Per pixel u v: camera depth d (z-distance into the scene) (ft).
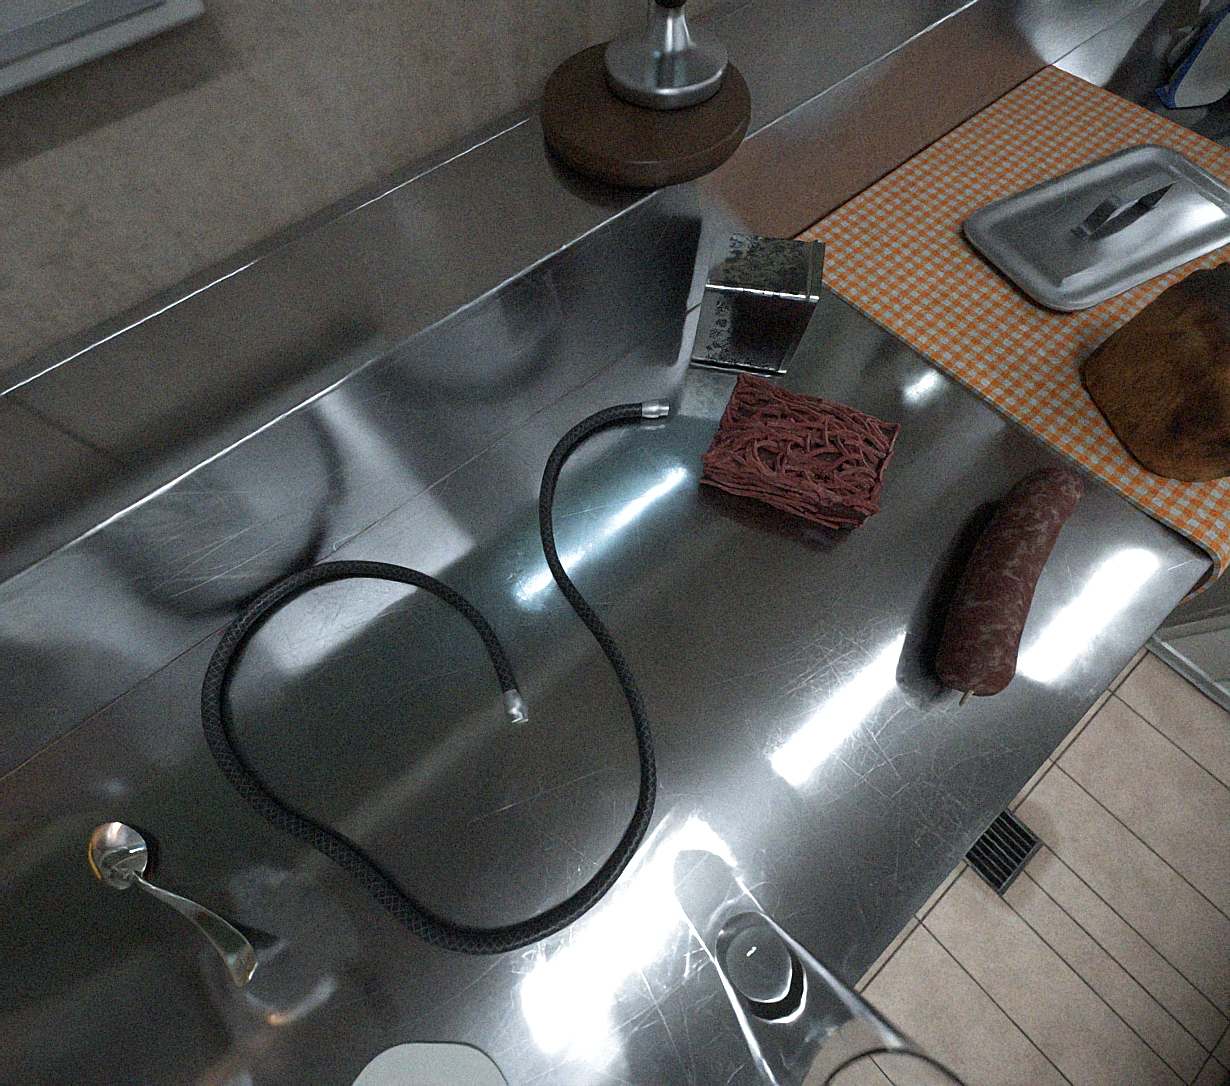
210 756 1.042
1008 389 1.315
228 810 1.006
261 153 0.910
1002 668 0.930
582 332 1.200
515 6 0.997
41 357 0.899
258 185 0.941
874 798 0.995
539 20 1.042
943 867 0.952
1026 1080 3.109
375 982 0.904
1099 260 1.425
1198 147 1.632
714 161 1.014
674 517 1.215
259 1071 0.863
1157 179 1.405
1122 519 1.194
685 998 0.889
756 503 1.225
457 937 0.900
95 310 0.920
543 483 1.212
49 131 0.738
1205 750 3.746
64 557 0.781
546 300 1.047
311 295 0.941
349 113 0.950
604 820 0.989
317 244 0.988
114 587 0.878
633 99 1.024
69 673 0.951
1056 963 3.311
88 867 0.975
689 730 1.045
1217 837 3.548
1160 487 1.208
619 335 1.307
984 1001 3.248
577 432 1.265
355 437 0.983
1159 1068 3.118
